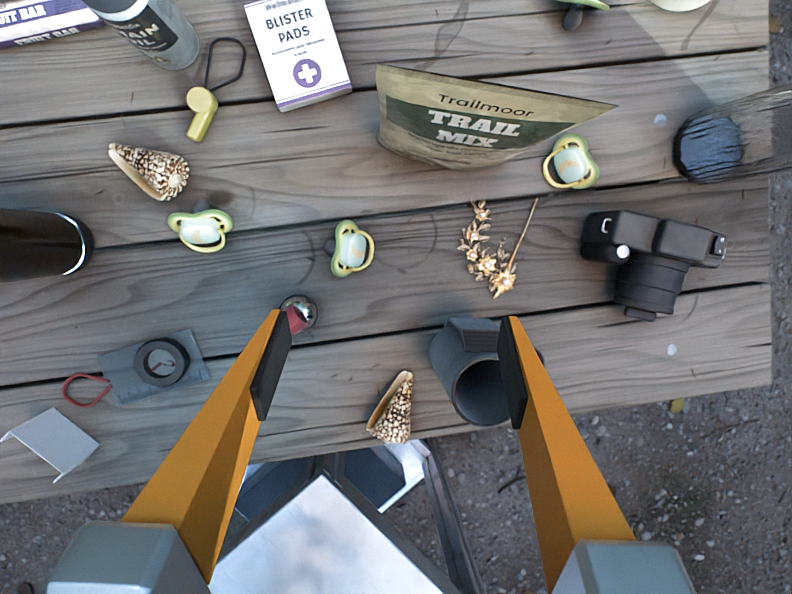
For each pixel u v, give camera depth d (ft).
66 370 1.572
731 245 1.715
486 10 1.534
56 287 1.534
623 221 1.437
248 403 0.374
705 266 1.493
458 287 1.649
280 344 0.438
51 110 1.463
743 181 1.687
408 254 1.619
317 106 1.529
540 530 0.327
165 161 1.390
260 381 0.382
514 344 0.421
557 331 1.701
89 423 1.601
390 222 1.599
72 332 1.558
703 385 1.780
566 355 1.717
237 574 1.983
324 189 1.566
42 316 1.543
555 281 1.676
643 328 1.728
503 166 1.607
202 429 0.326
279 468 3.493
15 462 1.598
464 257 1.637
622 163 1.641
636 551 0.246
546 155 1.614
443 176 1.594
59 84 1.456
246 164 1.534
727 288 1.746
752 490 4.819
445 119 1.090
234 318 1.597
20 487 1.610
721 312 1.746
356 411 1.677
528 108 0.995
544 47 1.566
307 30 1.441
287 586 2.010
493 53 1.554
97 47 1.451
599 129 1.618
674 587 0.232
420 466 3.940
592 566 0.240
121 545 0.246
